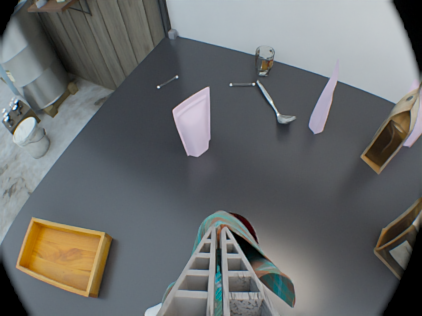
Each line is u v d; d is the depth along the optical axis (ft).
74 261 1.832
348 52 2.450
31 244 1.896
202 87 2.965
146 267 1.799
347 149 2.202
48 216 2.140
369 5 1.958
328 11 2.274
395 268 1.451
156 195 2.158
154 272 1.772
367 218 1.793
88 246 1.902
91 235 1.885
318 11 2.339
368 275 1.544
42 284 1.756
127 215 2.074
